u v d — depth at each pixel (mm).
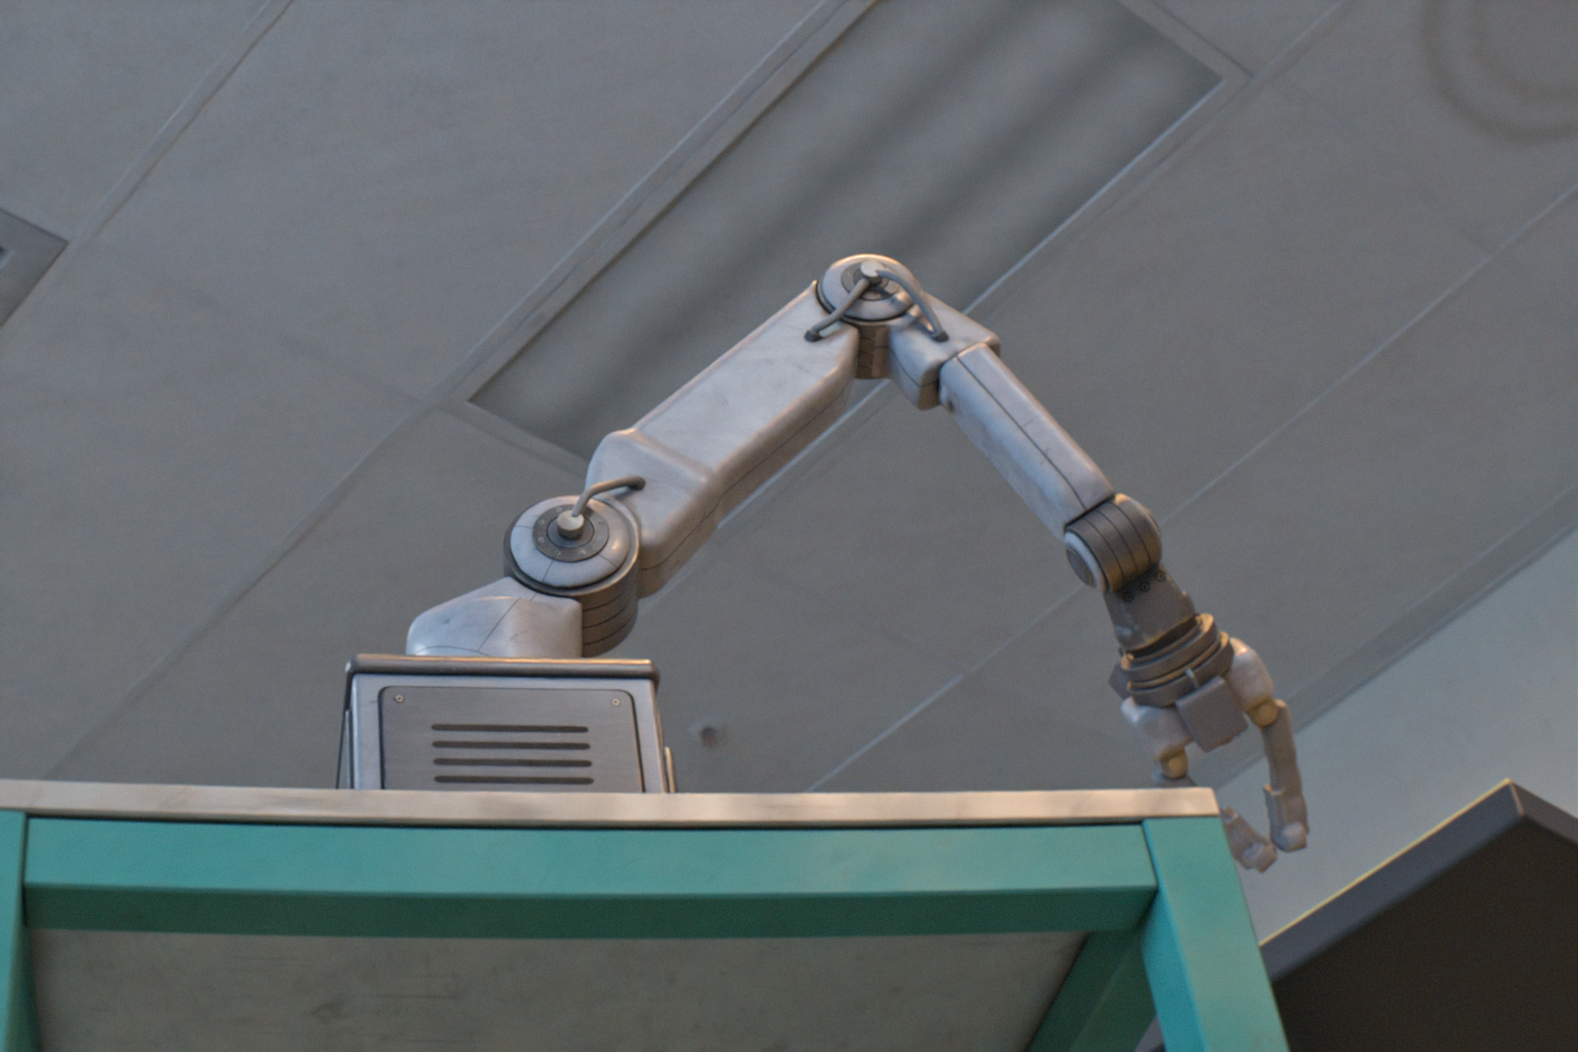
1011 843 975
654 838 965
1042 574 4033
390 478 3800
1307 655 4233
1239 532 3985
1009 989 1078
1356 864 4136
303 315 3556
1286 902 4234
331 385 3655
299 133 3324
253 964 1031
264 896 932
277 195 3398
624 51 3250
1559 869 1100
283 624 4033
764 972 1054
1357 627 4186
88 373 3618
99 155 3335
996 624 4118
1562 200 3494
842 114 3340
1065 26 3247
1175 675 1385
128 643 4052
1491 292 3624
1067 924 977
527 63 3258
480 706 1223
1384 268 3579
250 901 935
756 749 4332
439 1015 1067
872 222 3478
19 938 918
